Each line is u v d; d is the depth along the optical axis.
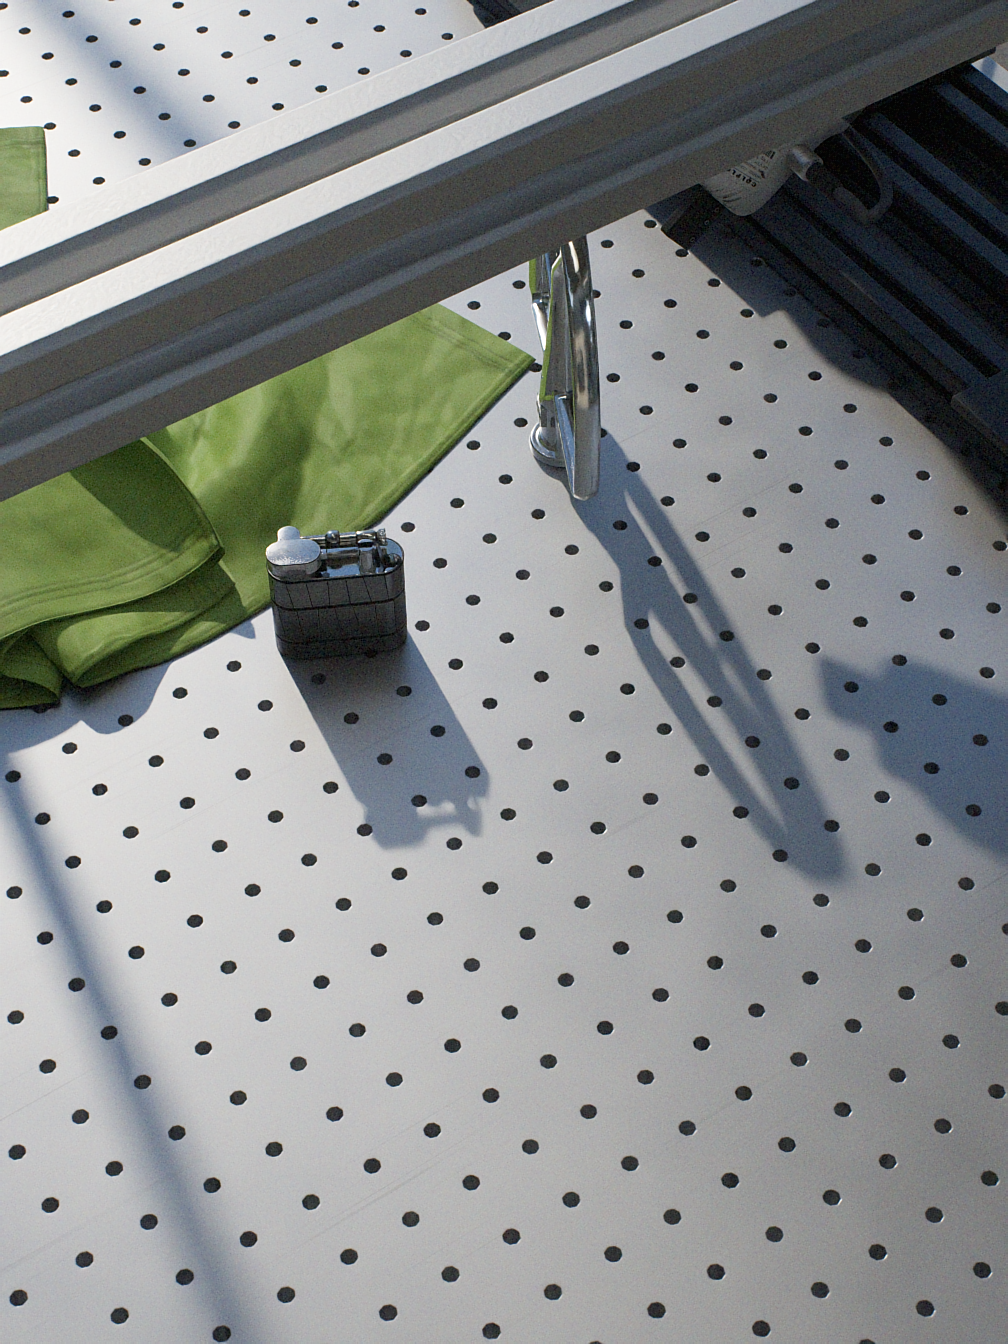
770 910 0.997
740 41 0.308
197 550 1.095
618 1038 0.961
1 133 1.295
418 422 1.164
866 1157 0.929
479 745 1.049
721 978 0.978
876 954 0.984
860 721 1.056
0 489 0.285
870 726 1.055
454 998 0.973
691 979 0.977
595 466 1.075
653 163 0.313
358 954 0.985
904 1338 0.885
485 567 1.111
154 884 1.006
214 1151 0.932
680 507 1.133
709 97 0.310
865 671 1.073
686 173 0.317
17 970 0.982
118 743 1.051
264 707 1.069
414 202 0.293
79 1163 0.929
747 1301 0.894
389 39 1.346
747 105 0.319
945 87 1.269
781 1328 0.888
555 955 0.985
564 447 1.107
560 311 1.092
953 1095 0.945
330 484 1.140
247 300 0.288
